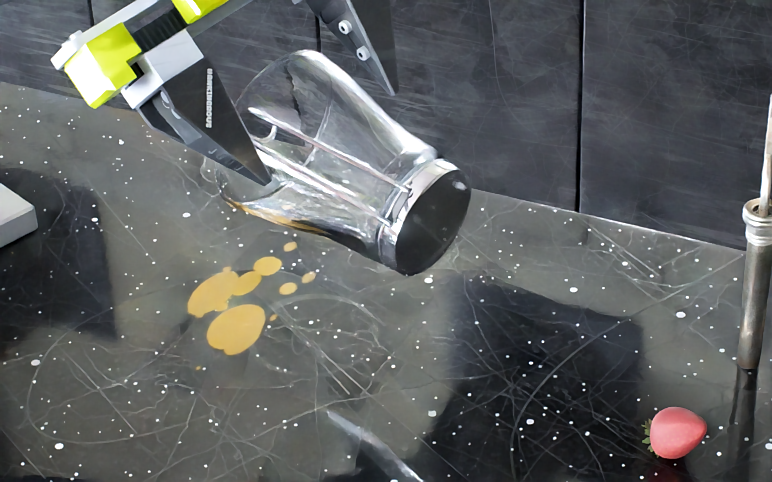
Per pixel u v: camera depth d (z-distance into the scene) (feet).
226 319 2.949
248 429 2.718
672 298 2.946
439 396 2.764
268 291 3.013
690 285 2.974
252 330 2.921
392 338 2.891
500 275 3.022
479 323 2.914
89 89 2.407
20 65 8.582
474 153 7.613
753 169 7.016
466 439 2.678
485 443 2.668
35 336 2.935
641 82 7.036
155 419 2.747
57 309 2.995
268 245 3.126
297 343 2.891
